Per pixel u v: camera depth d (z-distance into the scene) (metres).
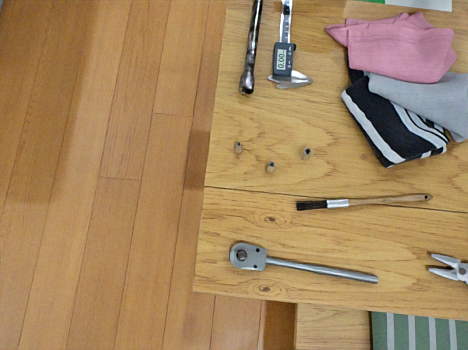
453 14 0.654
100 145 1.381
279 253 0.560
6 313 1.247
